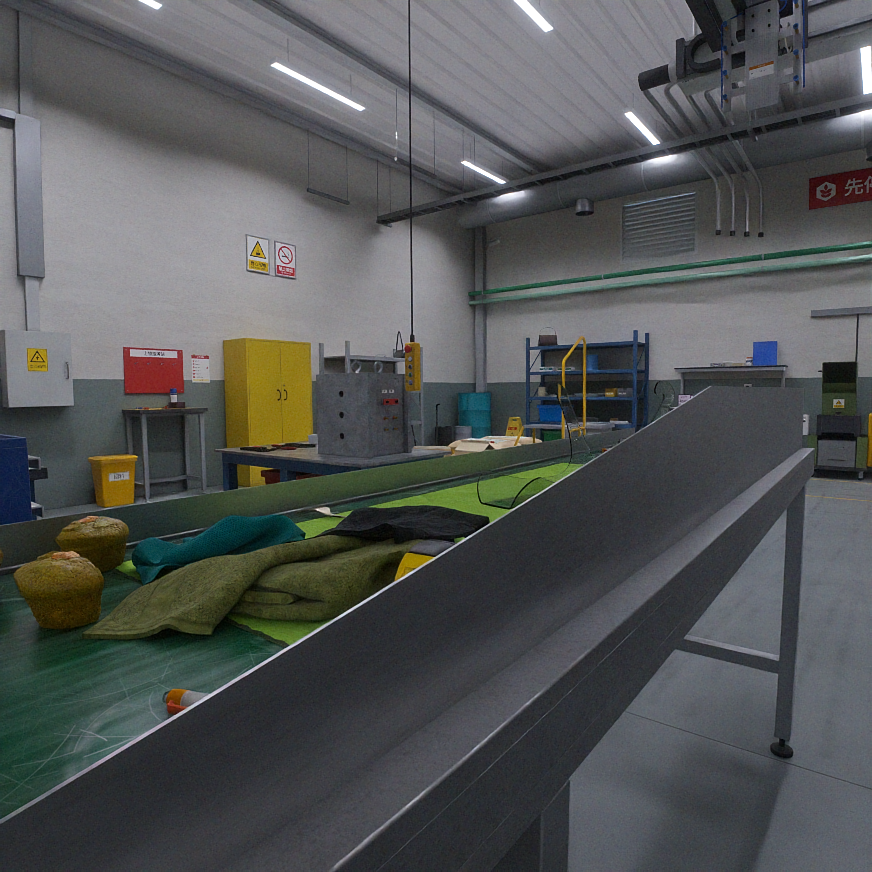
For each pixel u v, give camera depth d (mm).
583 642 410
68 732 307
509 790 315
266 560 484
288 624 456
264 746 226
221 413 6541
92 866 175
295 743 238
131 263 5677
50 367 5005
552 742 356
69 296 5246
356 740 267
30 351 4875
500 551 362
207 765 206
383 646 279
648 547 594
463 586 331
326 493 939
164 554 556
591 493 471
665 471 630
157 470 5978
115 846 180
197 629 429
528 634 395
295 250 7244
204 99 6193
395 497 1013
